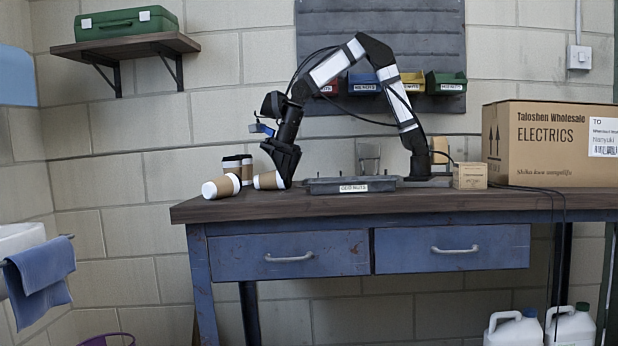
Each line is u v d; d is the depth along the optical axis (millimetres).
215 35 1580
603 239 1933
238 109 1666
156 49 1401
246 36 1593
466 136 1771
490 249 1302
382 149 1755
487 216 1282
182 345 1902
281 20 1588
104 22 1335
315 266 1272
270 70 1637
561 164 1373
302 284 1876
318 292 1891
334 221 1250
